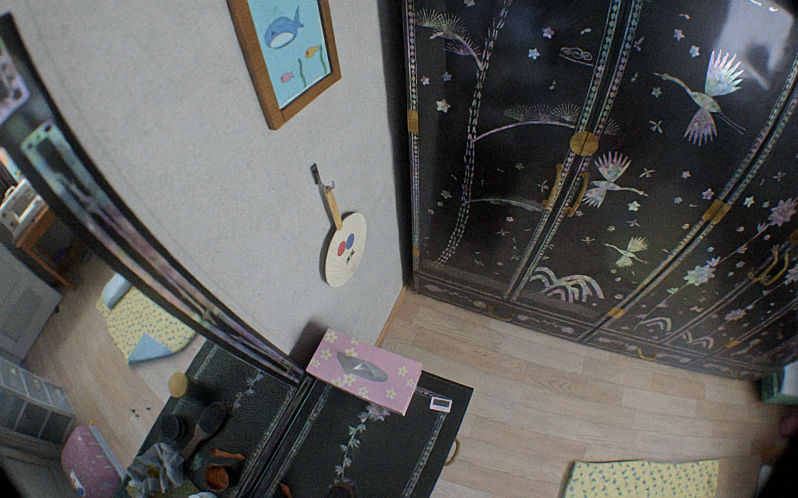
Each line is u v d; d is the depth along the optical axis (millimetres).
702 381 977
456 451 649
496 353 1354
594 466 881
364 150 741
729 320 655
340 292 846
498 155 729
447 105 687
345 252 748
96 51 162
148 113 242
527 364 1294
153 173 270
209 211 363
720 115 353
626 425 980
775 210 355
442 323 1490
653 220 619
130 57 198
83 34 143
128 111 219
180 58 252
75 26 132
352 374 603
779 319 485
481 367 1318
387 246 1133
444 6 507
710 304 671
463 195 888
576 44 446
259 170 433
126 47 190
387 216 1039
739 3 189
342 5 470
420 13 538
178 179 304
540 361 1293
